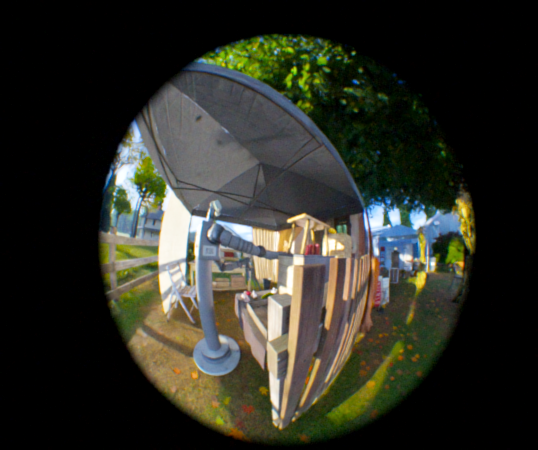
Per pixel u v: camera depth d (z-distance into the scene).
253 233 3.148
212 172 1.226
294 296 0.114
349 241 1.189
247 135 0.757
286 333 0.146
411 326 0.449
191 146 0.560
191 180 1.067
